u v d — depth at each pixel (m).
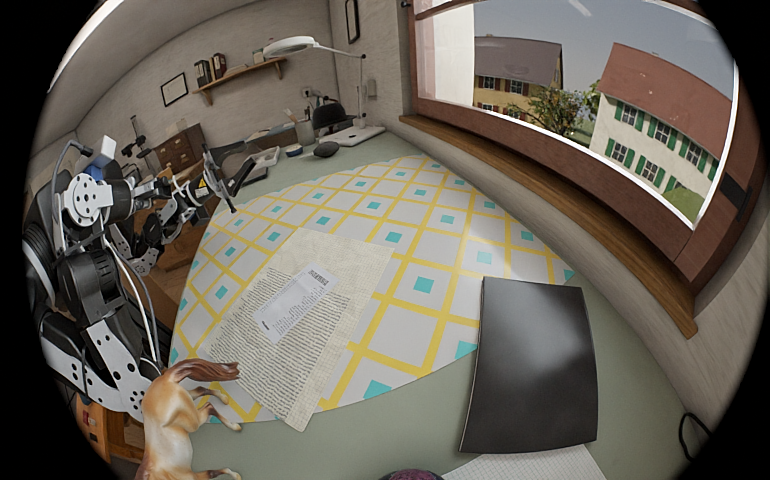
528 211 0.389
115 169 0.139
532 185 0.348
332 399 0.179
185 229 1.331
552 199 0.313
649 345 0.144
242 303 0.272
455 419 0.158
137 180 1.148
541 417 0.132
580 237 0.283
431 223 0.398
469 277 0.299
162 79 0.857
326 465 0.118
